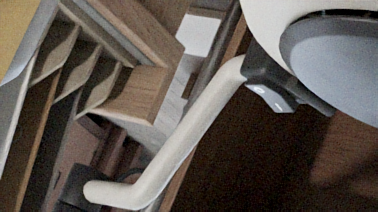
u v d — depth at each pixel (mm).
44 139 1108
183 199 808
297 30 417
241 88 852
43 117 1057
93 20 1046
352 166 928
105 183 607
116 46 1086
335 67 431
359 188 913
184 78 4310
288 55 444
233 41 841
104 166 5742
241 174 878
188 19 1302
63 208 622
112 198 591
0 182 1070
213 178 840
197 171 818
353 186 917
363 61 411
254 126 882
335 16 393
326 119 966
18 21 67
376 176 910
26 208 1098
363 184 913
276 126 916
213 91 559
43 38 1002
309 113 966
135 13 1046
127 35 1055
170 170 567
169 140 567
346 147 940
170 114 5034
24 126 1070
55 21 1066
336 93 464
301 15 417
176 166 568
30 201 1097
